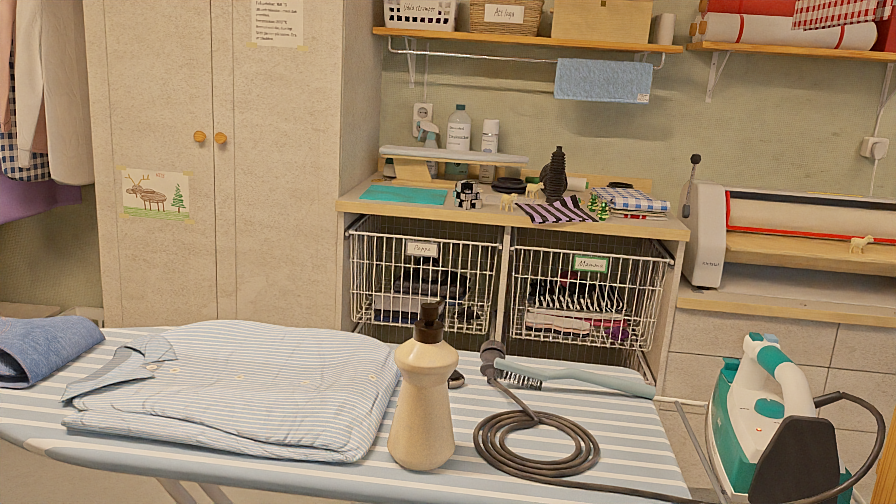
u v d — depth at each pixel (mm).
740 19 2149
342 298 2108
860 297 2063
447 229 2523
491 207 2036
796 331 1985
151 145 2057
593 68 2205
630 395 936
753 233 2144
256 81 1975
